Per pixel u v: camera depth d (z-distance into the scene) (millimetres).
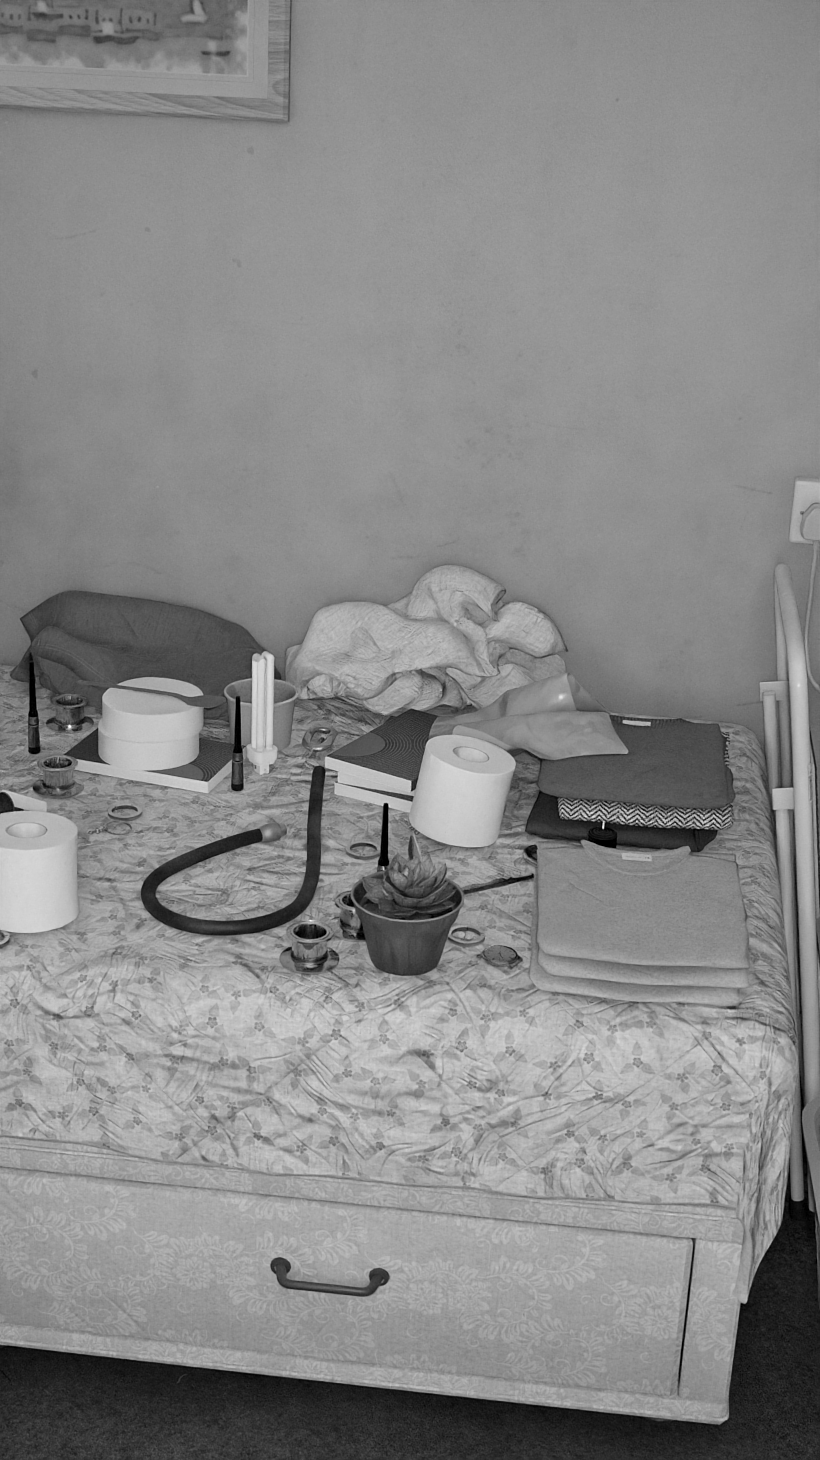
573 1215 2192
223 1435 2297
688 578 2840
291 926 2172
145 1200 2245
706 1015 2100
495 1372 2278
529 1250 2211
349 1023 2103
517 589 2875
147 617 2886
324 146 2676
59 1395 2346
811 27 2551
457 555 2866
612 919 2178
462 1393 2295
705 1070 2070
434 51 2615
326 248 2726
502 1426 2328
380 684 2745
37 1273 2300
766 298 2683
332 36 2622
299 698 2847
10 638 2994
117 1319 2312
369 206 2698
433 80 2628
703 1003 2106
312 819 2464
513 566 2863
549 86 2614
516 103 2627
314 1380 2388
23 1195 2262
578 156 2643
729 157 2622
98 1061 2152
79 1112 2187
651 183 2645
